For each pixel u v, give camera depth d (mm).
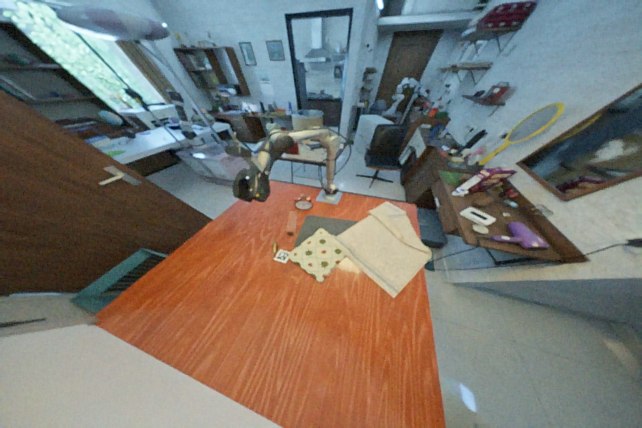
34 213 623
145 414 287
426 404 365
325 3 1749
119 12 835
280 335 461
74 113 1844
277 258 651
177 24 2286
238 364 416
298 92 2697
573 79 807
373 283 574
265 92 2808
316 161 1559
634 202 510
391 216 824
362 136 2775
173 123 2110
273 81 2617
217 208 1869
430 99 3373
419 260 639
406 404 365
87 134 1791
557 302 964
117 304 524
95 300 771
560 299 901
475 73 1834
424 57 3150
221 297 539
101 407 277
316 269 597
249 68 2542
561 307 1015
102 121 1858
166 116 2360
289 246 696
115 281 856
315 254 645
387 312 505
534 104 971
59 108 1749
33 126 561
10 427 221
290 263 634
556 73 904
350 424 345
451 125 1979
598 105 678
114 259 903
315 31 3112
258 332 467
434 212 1570
